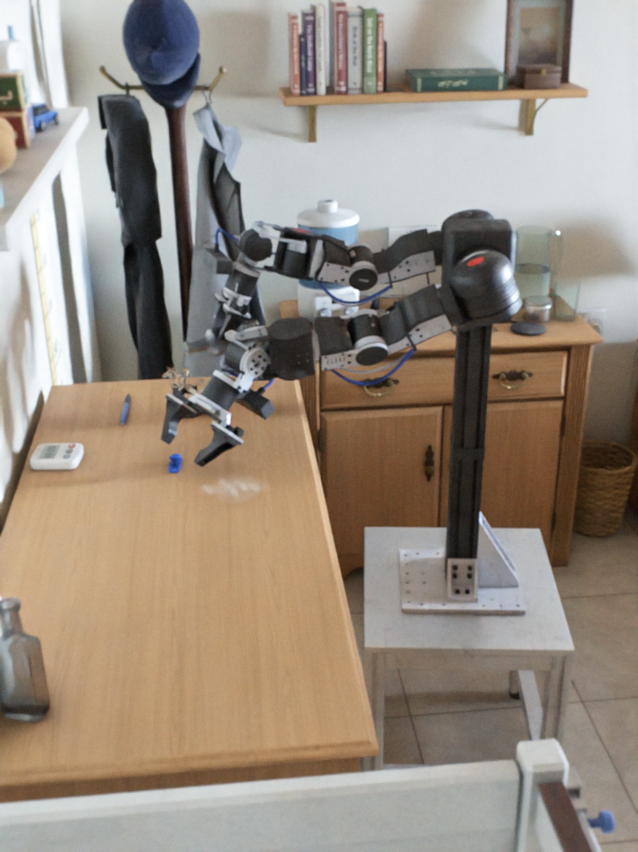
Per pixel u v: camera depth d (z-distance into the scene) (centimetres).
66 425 190.4
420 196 296.2
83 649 130.6
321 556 149.4
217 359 247.2
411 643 199.4
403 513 292.9
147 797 103.5
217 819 103.9
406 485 288.9
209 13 269.1
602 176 299.3
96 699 122.1
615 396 331.5
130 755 113.7
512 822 108.5
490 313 170.2
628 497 339.5
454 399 199.0
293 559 148.8
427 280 301.2
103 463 176.5
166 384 207.1
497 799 106.8
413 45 277.9
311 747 114.7
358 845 108.7
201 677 125.4
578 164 297.0
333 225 269.9
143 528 157.0
